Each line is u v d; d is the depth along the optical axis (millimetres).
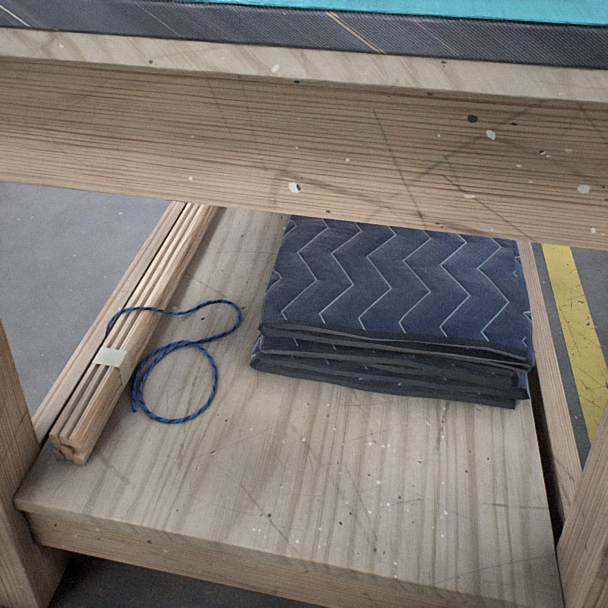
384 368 775
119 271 1287
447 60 292
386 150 389
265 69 312
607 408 508
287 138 398
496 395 754
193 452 701
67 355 1093
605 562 501
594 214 382
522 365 734
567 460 715
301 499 655
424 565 599
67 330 1144
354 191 407
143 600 760
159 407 753
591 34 272
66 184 451
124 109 411
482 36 282
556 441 736
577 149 365
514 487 667
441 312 761
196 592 768
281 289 808
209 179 425
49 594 752
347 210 415
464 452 702
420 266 831
